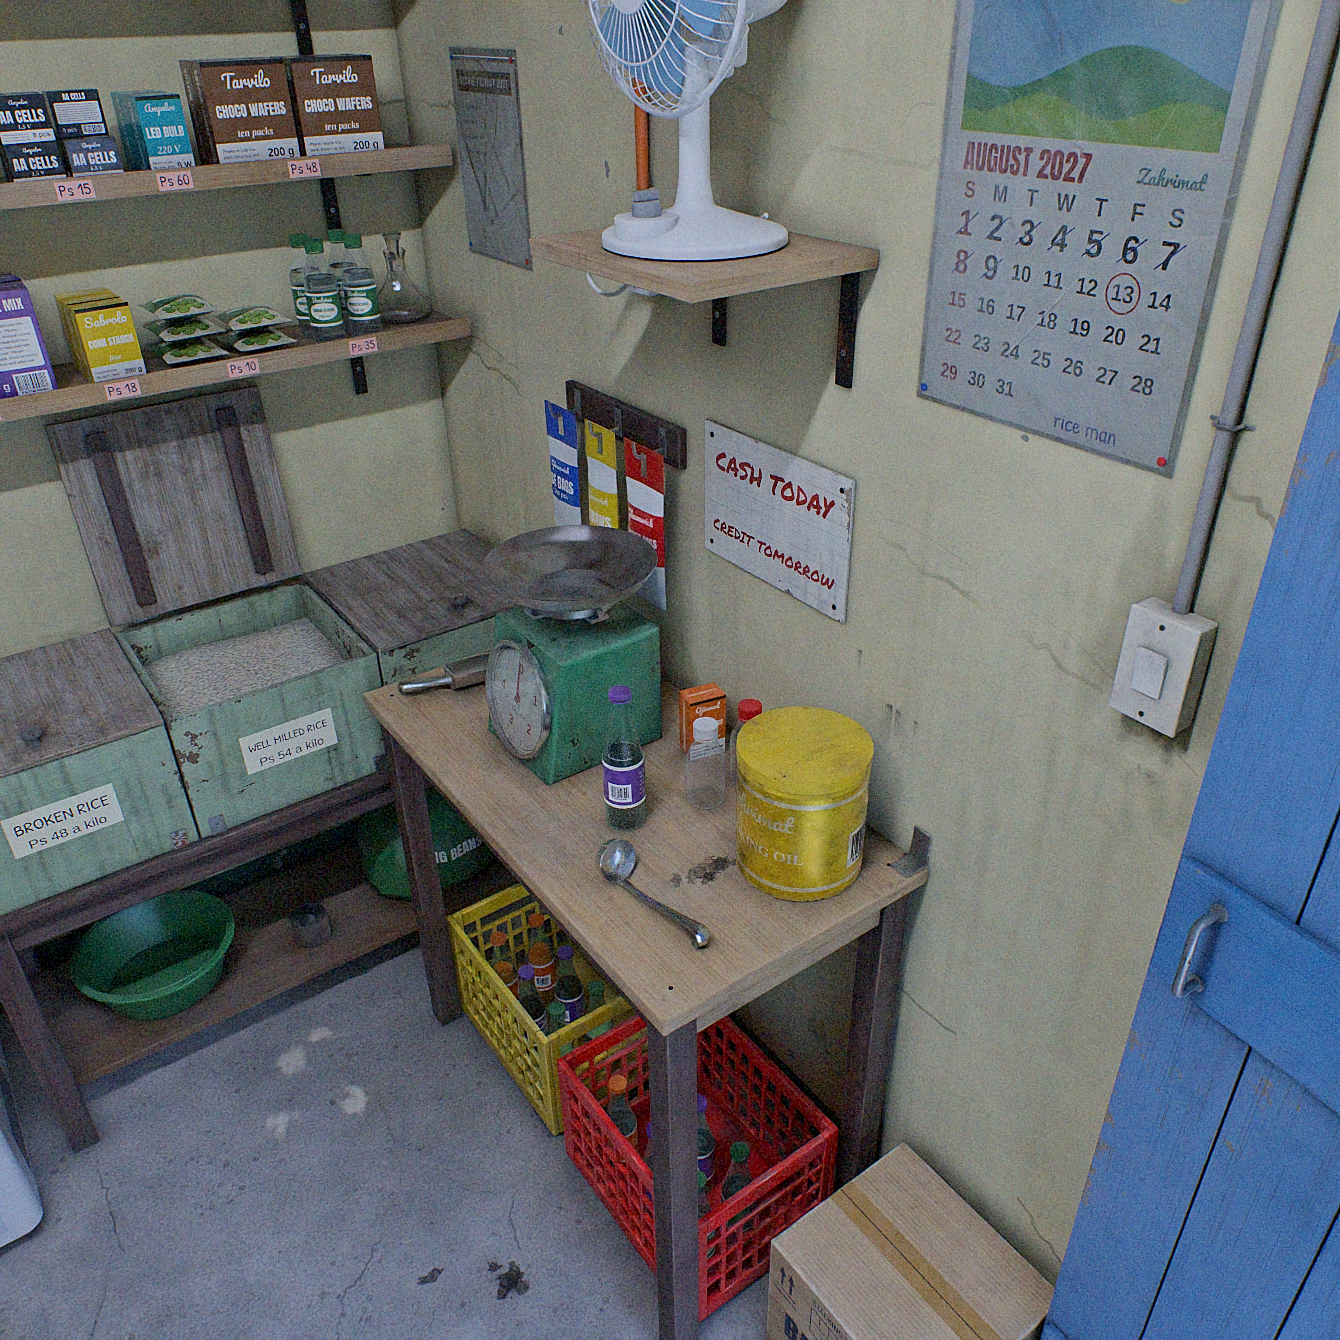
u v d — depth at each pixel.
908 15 1.085
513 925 2.489
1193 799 1.104
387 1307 1.764
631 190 1.543
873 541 1.366
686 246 1.160
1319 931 0.938
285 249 2.001
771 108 1.275
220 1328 1.740
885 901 1.442
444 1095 2.105
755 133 1.309
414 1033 2.233
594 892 1.446
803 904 1.420
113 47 1.729
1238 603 0.998
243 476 2.054
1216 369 0.947
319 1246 1.853
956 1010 1.531
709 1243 1.645
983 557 1.229
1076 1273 1.372
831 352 1.321
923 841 1.466
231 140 1.709
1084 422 1.066
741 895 1.436
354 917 2.350
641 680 1.660
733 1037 1.911
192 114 1.748
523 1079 2.079
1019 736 1.270
